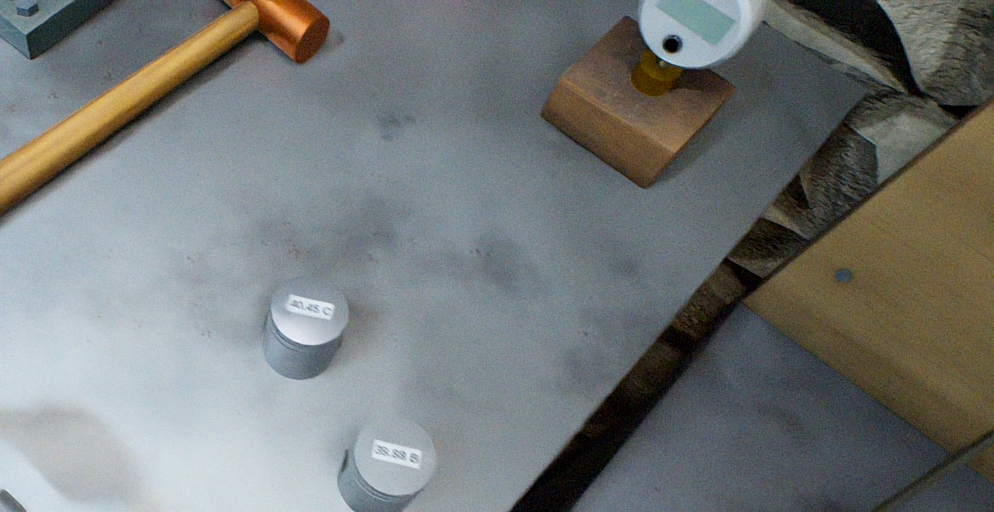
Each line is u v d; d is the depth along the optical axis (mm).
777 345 681
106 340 461
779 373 672
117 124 495
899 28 515
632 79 493
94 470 434
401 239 491
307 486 435
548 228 497
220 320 468
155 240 485
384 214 497
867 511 633
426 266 485
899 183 543
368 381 458
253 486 434
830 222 629
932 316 588
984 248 534
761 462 644
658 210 505
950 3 489
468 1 560
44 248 480
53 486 430
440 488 437
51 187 495
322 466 439
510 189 507
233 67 532
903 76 531
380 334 468
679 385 665
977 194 516
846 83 546
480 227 496
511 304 478
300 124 518
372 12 553
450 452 445
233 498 431
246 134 514
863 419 660
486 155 515
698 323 784
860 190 598
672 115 487
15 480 431
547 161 515
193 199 496
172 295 472
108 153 505
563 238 495
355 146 514
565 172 512
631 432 653
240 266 481
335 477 437
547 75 539
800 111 536
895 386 645
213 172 503
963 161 509
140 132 512
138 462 436
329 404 452
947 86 518
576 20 557
